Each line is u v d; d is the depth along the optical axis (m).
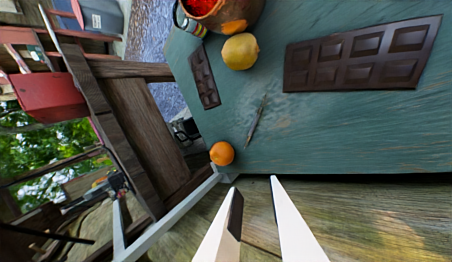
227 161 0.274
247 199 0.327
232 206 0.078
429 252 0.111
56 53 1.464
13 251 0.233
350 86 0.133
